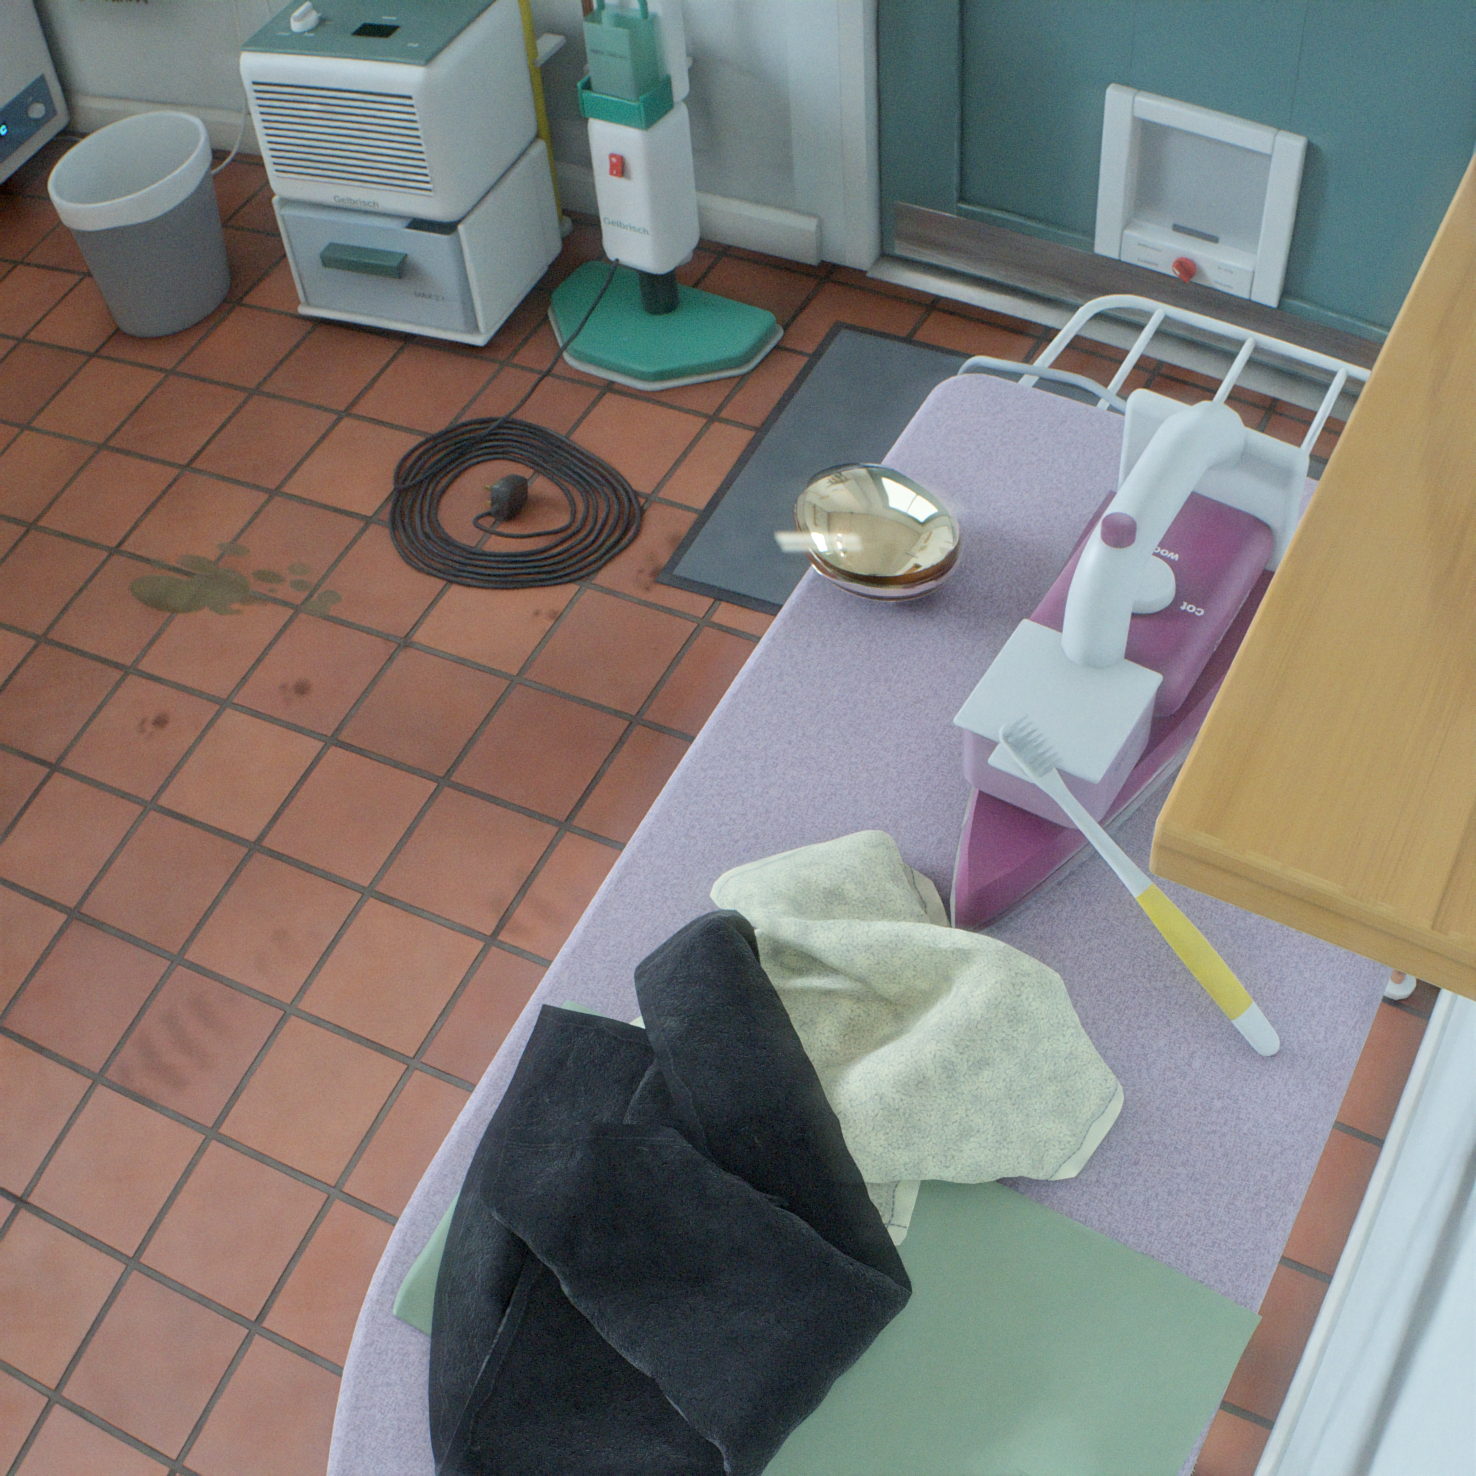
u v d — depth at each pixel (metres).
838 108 2.165
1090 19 1.952
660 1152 0.816
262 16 2.324
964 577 1.010
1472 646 0.431
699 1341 0.800
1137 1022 0.893
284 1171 1.833
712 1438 0.784
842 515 0.970
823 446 2.240
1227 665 0.947
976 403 1.071
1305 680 0.426
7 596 2.173
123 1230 1.805
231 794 2.029
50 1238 1.801
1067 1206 0.854
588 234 2.445
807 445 2.241
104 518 2.226
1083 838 0.917
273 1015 1.908
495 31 1.992
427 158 2.036
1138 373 2.310
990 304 2.364
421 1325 0.826
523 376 2.313
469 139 2.055
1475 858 0.405
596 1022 0.863
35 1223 1.808
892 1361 0.821
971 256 2.342
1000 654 0.887
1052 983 0.819
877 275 2.392
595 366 2.306
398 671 2.099
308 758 2.048
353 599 2.149
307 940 1.946
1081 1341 0.824
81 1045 1.894
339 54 1.931
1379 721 0.421
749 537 2.174
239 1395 1.734
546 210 2.304
